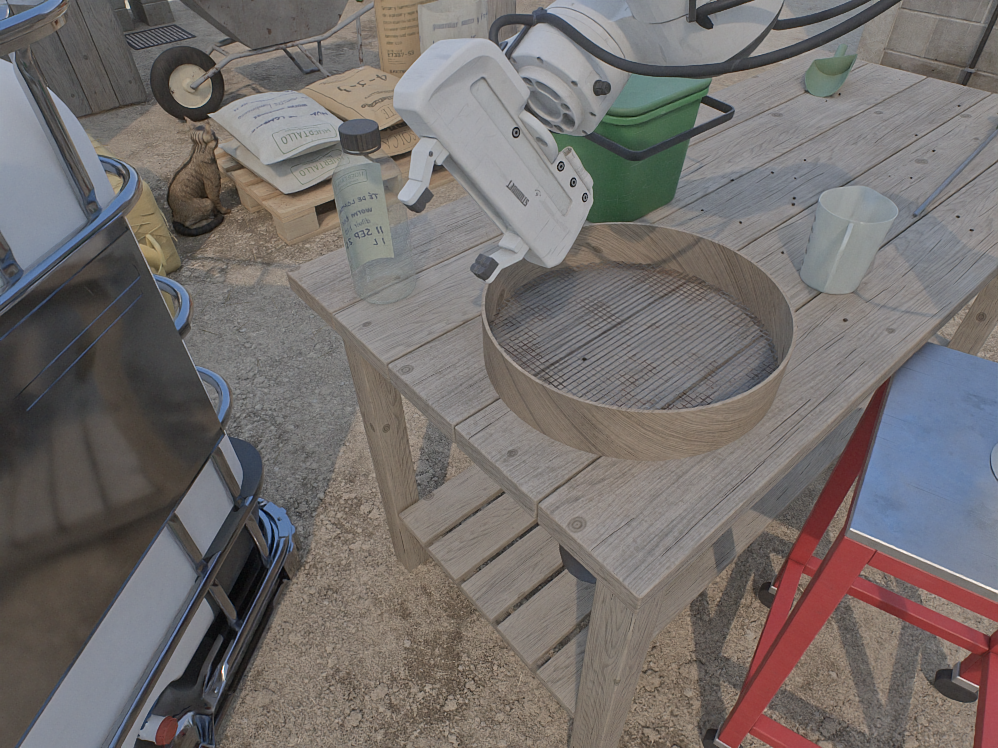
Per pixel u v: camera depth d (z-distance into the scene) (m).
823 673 1.324
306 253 2.515
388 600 1.459
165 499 0.991
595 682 0.903
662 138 0.974
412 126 0.463
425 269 0.973
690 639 1.381
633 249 0.936
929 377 0.863
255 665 1.359
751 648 1.364
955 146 1.236
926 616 1.196
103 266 0.818
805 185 1.135
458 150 0.463
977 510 0.710
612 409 0.650
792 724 1.256
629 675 0.869
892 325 0.852
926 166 1.179
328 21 3.459
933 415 0.813
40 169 0.756
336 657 1.368
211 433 1.092
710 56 0.457
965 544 0.680
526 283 0.918
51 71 3.343
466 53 0.435
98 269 0.810
